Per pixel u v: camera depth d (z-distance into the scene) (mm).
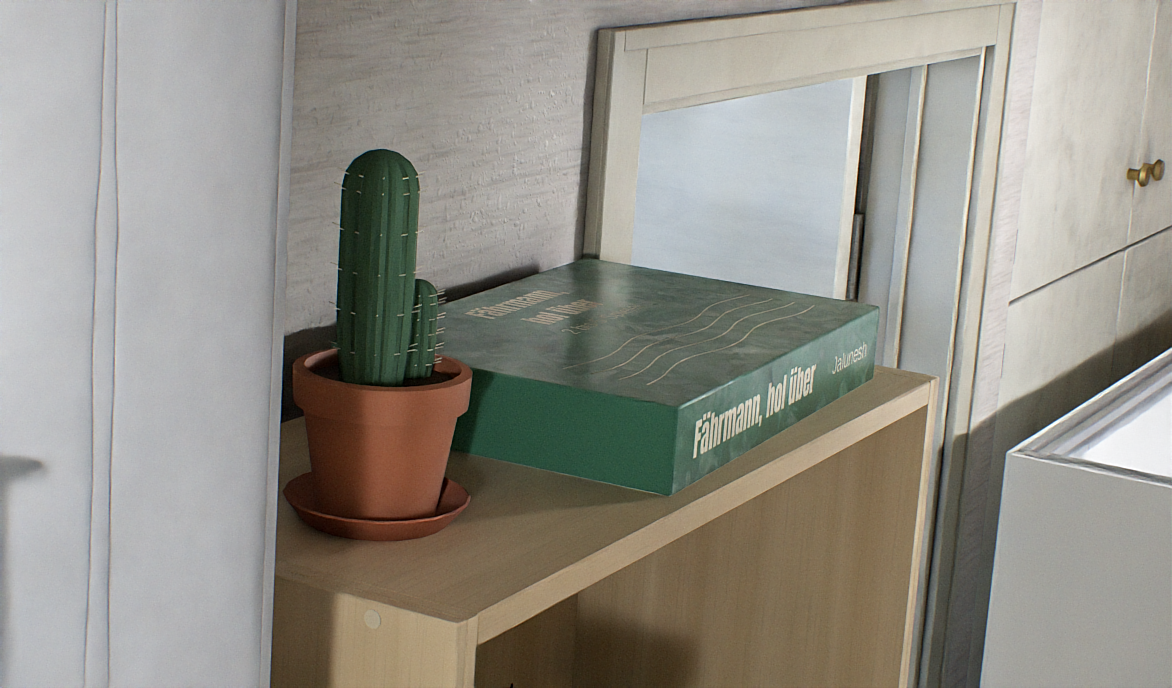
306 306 1468
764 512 1740
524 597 1159
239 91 826
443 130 1576
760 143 2619
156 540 834
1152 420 2737
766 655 1760
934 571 2675
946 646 2735
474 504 1292
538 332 1480
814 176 2595
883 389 1620
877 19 2202
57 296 788
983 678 2313
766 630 1756
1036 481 2243
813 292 2620
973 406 2668
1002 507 2272
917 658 2695
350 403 1193
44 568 809
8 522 800
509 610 1147
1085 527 2226
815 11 2066
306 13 1414
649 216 2701
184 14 795
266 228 862
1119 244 3180
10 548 802
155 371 817
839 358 1570
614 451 1343
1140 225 3262
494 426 1376
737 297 1629
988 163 2578
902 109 2586
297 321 1462
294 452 1368
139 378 812
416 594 1141
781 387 1473
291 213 1436
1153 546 2195
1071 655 2255
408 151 1542
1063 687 2265
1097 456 2543
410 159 1546
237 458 864
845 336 1574
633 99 1791
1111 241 3141
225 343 844
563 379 1364
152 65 789
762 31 1972
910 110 2569
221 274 835
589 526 1267
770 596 1750
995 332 2746
